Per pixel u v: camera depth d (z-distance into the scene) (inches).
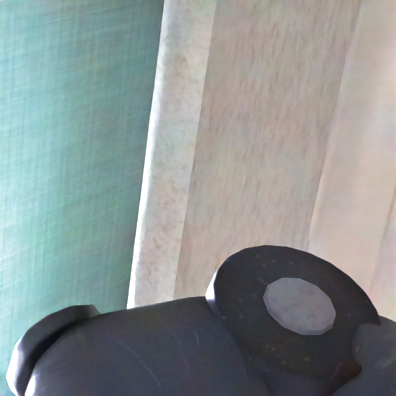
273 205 47.12
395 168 50.68
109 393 3.60
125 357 3.67
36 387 3.74
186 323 3.90
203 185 40.93
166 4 37.94
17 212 34.28
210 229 42.89
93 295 40.23
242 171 43.25
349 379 3.93
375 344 4.04
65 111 34.30
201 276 43.89
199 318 3.95
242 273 4.19
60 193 35.85
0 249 34.29
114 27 34.72
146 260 42.79
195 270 43.21
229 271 4.17
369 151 50.90
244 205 44.65
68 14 32.51
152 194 41.40
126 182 39.05
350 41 47.03
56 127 34.24
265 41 40.55
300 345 3.95
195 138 39.06
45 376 3.74
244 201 44.50
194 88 38.34
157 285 42.84
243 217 45.03
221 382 3.79
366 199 52.09
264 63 41.18
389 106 49.64
